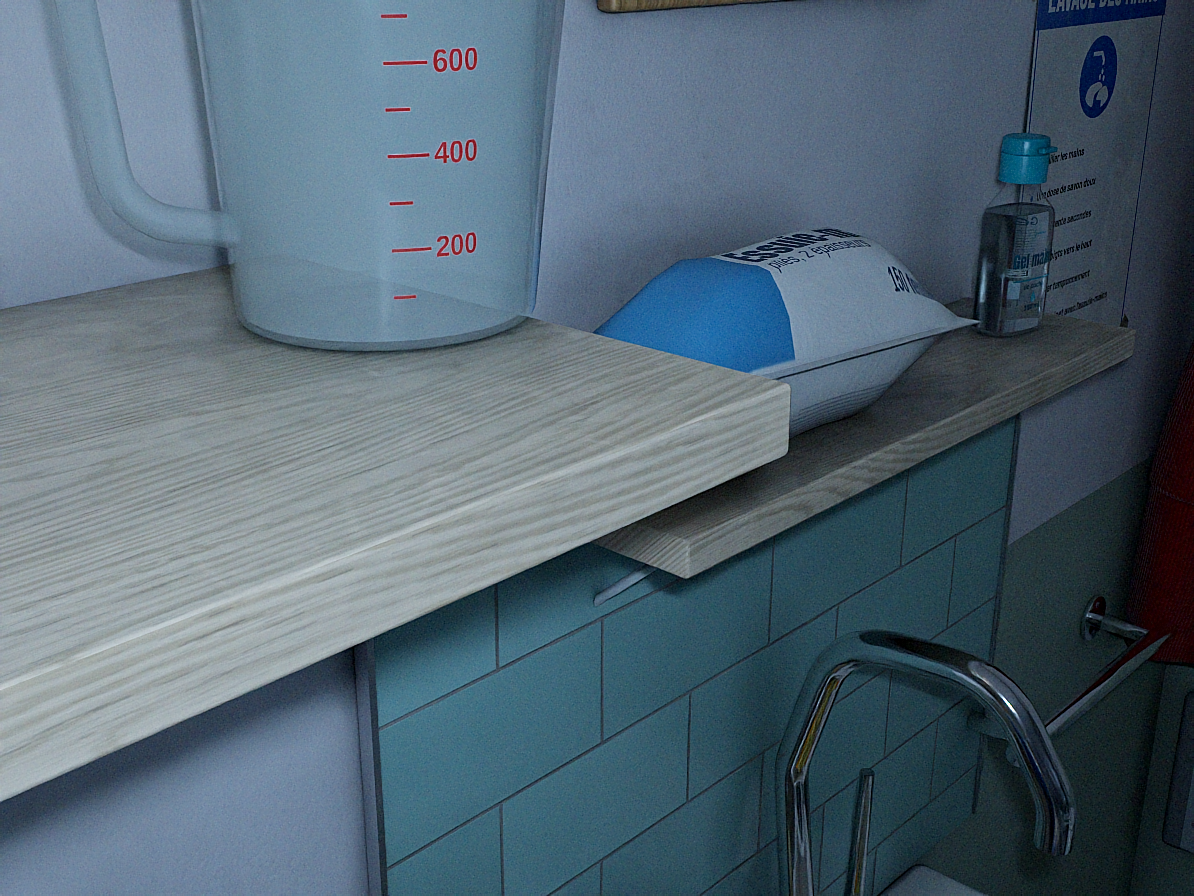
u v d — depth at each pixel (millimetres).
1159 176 1172
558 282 676
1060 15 977
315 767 637
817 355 666
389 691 647
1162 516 1297
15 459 347
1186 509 1283
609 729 779
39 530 308
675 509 628
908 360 740
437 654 664
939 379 803
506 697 708
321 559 295
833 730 969
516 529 334
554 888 777
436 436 363
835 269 687
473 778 705
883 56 832
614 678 771
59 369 414
